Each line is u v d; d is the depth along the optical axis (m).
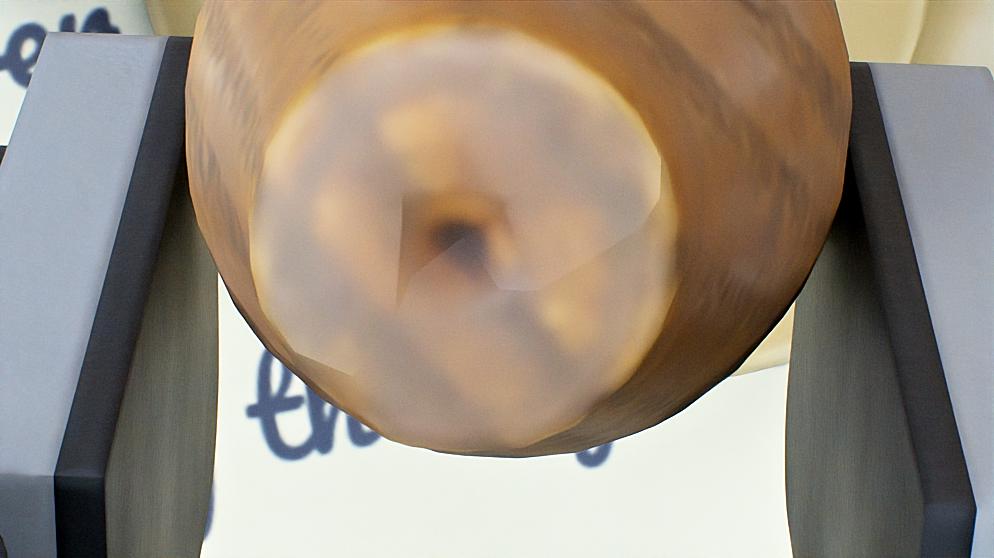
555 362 0.087
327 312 0.087
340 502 0.255
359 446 0.253
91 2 0.248
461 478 0.253
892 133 0.116
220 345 0.253
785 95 0.100
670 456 0.251
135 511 0.102
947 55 0.217
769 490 0.251
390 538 0.255
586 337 0.086
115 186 0.110
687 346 0.096
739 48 0.097
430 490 0.254
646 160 0.085
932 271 0.106
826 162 0.104
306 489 0.255
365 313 0.087
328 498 0.255
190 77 0.106
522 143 0.085
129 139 0.113
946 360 0.101
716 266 0.094
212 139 0.099
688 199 0.089
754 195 0.096
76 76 0.118
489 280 0.087
